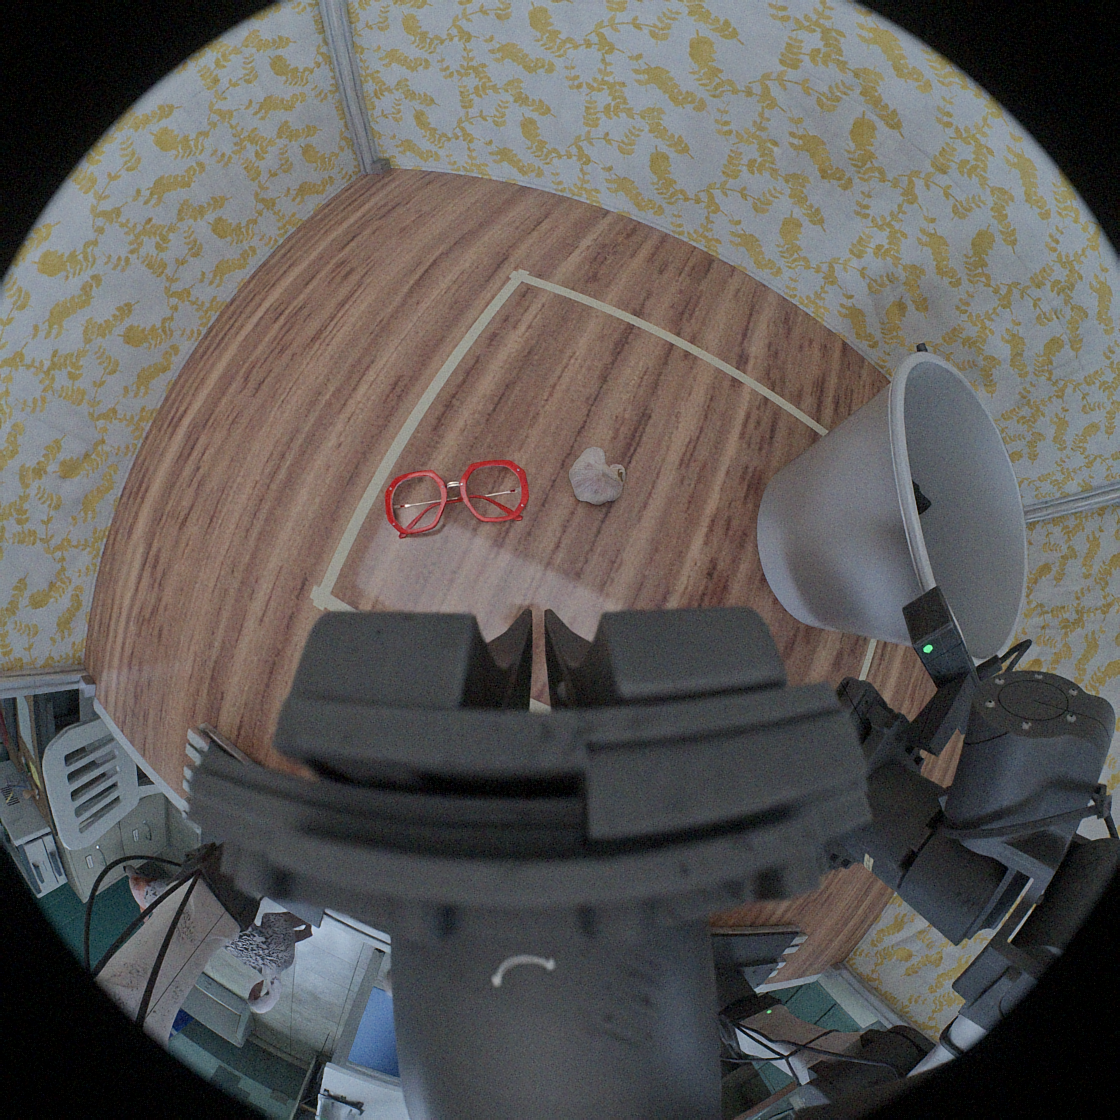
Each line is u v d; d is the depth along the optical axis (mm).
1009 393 312
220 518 359
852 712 160
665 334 444
